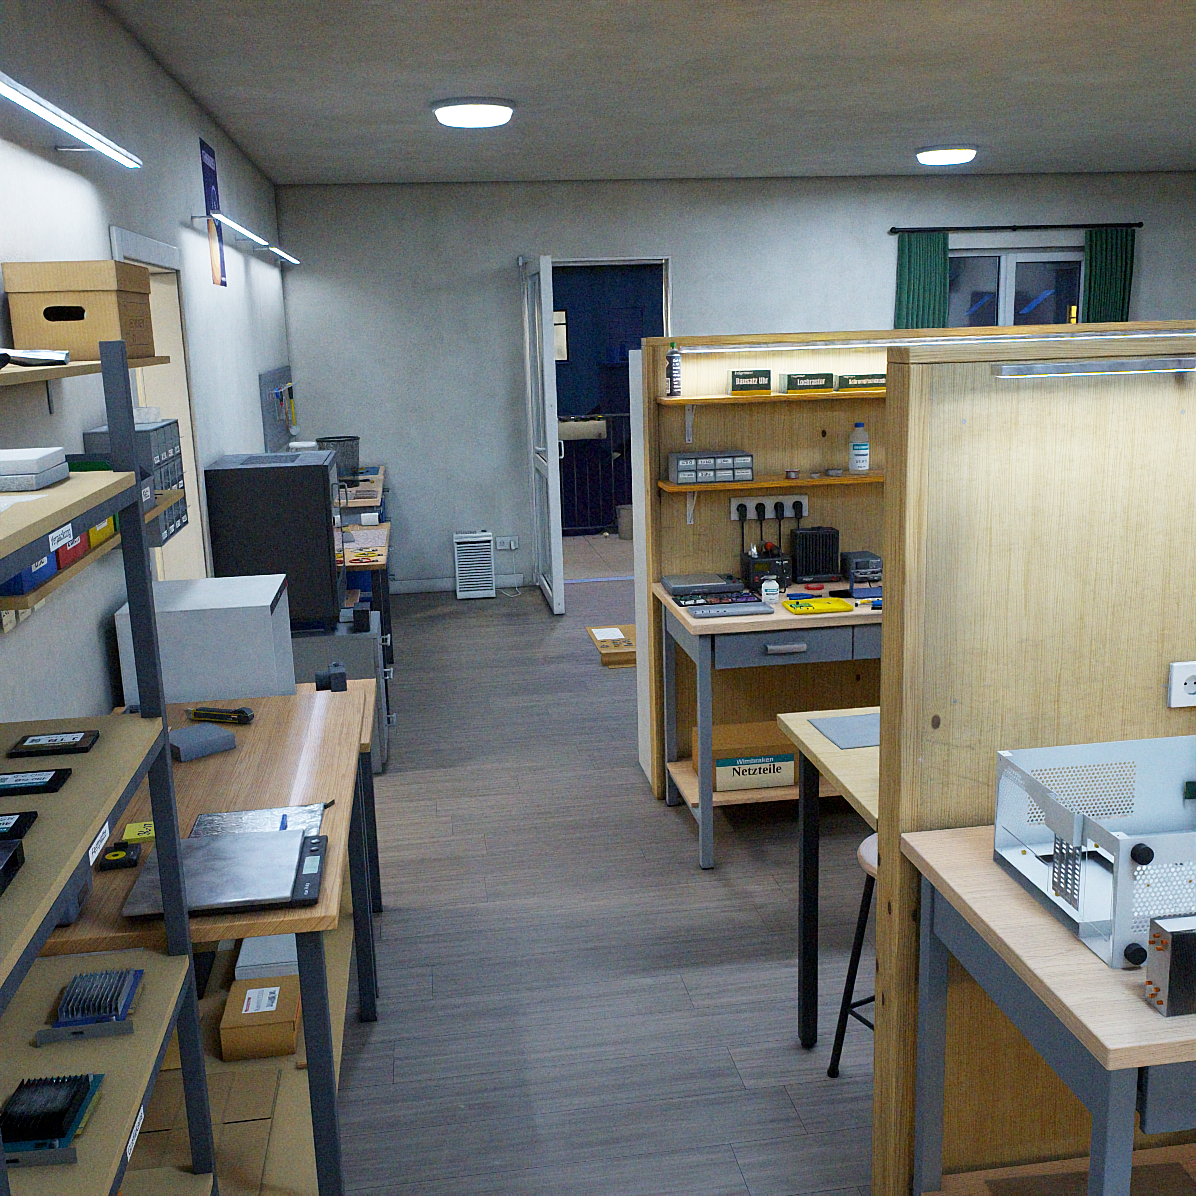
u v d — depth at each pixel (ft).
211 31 13.137
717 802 14.293
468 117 17.524
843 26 13.800
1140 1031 5.377
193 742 9.027
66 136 10.328
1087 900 6.410
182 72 15.125
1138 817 7.171
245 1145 7.793
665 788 15.917
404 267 27.480
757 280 28.667
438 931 12.643
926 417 7.022
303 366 27.604
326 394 27.800
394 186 27.100
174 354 15.004
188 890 6.654
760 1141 9.259
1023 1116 8.116
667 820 15.280
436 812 15.760
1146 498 7.335
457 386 28.180
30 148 9.303
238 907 6.567
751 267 28.586
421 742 18.454
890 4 12.889
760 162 25.523
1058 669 7.483
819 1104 9.672
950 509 7.171
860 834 14.690
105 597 10.666
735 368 14.937
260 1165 7.600
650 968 11.789
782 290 28.799
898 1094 7.926
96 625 10.323
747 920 12.672
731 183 28.129
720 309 28.682
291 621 17.662
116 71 12.325
